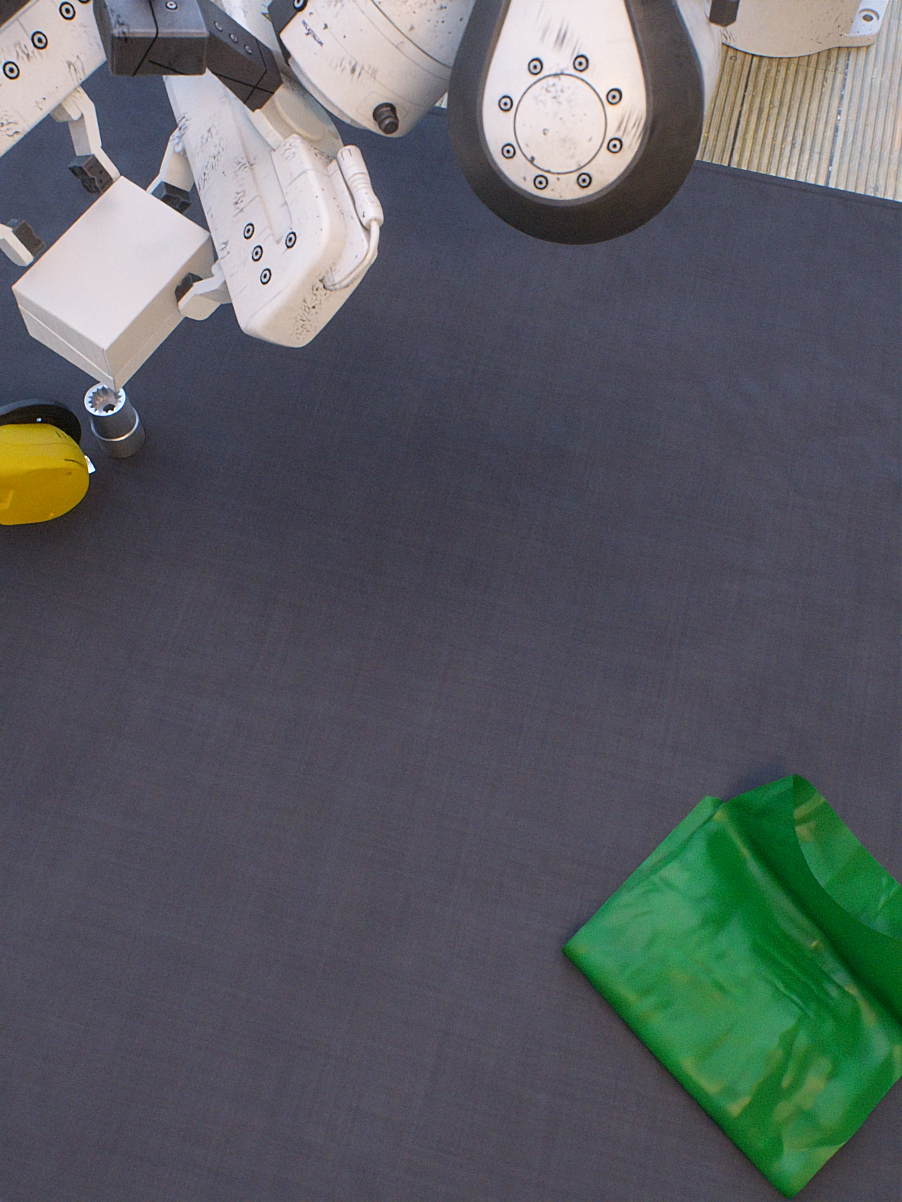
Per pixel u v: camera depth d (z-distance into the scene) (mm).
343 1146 590
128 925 635
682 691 697
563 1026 616
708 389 790
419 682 697
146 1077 603
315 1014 617
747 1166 589
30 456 669
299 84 604
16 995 619
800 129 895
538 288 824
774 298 824
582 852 655
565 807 666
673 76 423
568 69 420
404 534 739
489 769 675
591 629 713
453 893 645
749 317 816
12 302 812
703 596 724
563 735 684
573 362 798
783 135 892
